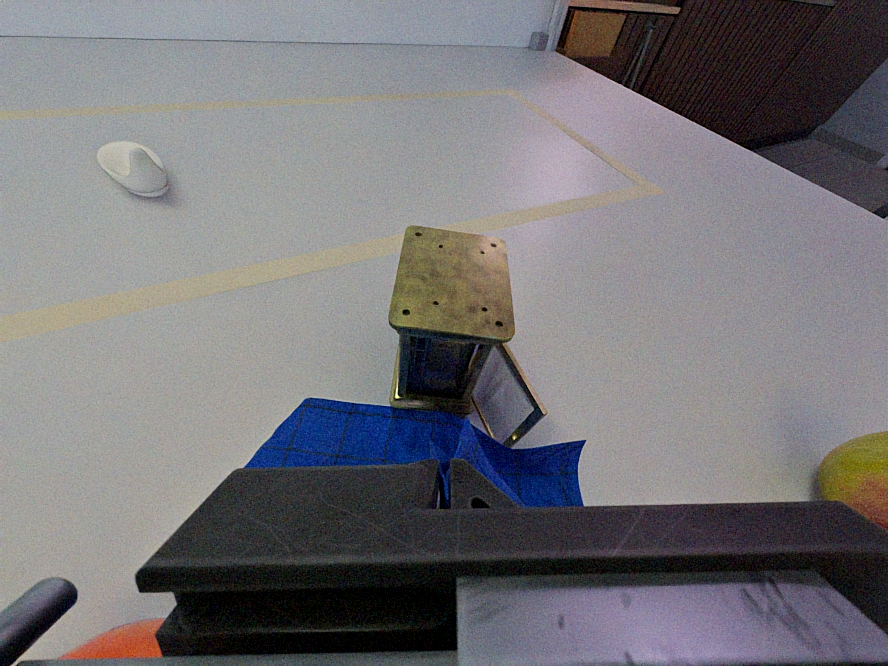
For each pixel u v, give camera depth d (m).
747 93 2.040
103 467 0.197
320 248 0.336
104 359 0.237
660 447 0.249
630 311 0.336
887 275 0.442
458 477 0.085
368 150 0.475
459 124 0.572
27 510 0.180
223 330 0.264
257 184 0.391
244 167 0.409
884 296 0.410
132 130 0.429
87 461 0.197
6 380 0.220
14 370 0.225
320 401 0.234
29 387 0.219
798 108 2.561
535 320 0.313
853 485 0.200
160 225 0.328
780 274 0.412
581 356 0.293
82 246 0.299
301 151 0.450
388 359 0.266
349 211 0.381
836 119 3.046
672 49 1.468
